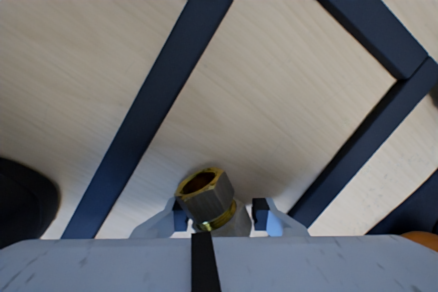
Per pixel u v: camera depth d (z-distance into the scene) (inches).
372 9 4.23
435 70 4.81
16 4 3.84
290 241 3.42
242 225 4.70
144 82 4.21
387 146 5.75
